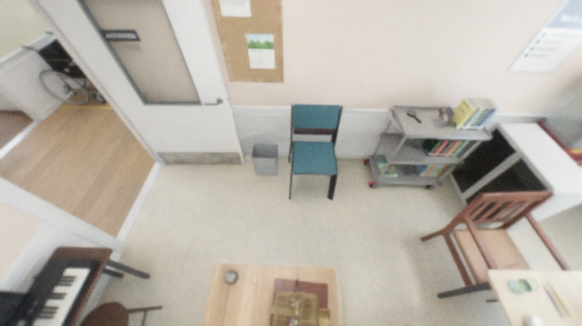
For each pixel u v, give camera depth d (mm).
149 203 2447
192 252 2130
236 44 1762
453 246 1816
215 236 2232
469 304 1901
